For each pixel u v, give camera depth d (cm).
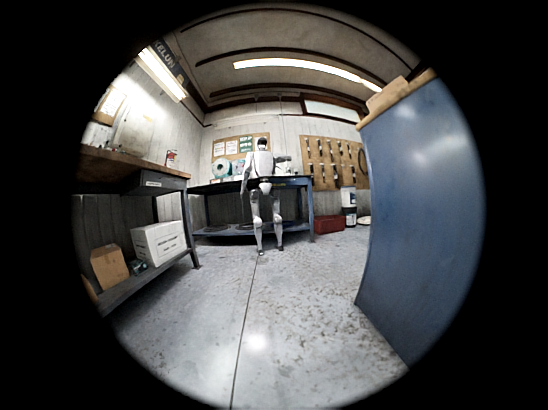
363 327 24.4
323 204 209.5
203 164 189.6
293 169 201.4
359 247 105.9
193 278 69.6
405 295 14.9
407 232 20.1
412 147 14.5
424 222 14.2
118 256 18.4
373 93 143.4
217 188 166.9
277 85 173.1
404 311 12.1
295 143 197.8
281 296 58.4
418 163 14.1
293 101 205.7
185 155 141.3
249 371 12.0
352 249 105.4
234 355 18.6
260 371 12.6
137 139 41.8
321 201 208.9
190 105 130.6
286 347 24.5
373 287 31.0
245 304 51.5
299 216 198.7
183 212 81.7
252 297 57.8
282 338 29.5
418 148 12.6
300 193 195.3
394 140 20.0
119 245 32.0
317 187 204.5
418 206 16.3
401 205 22.6
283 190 203.2
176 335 17.7
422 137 10.0
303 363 15.8
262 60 82.8
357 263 78.6
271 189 121.1
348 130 201.4
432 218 11.6
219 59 77.3
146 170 38.3
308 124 196.4
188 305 41.0
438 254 8.1
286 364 16.1
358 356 11.4
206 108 176.7
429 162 10.5
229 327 33.7
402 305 14.2
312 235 142.9
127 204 46.8
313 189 204.4
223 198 197.6
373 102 23.1
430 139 7.8
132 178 33.7
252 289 65.6
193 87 99.8
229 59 85.0
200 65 73.7
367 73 86.1
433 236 10.8
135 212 57.3
